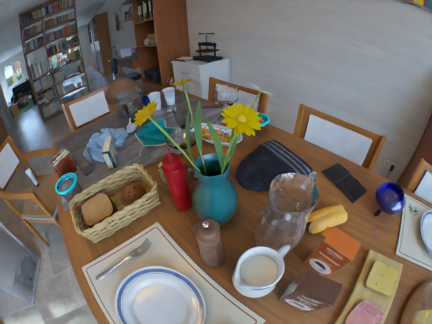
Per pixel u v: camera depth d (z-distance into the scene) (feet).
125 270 1.141
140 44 8.606
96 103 4.269
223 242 1.428
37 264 2.302
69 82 20.130
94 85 15.699
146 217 1.639
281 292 1.000
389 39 2.698
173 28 7.179
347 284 0.905
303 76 5.059
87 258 1.170
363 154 2.154
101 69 18.994
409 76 2.654
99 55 17.581
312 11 3.872
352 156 2.319
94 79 18.127
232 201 1.373
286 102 5.910
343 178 1.858
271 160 2.091
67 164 1.986
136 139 2.768
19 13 4.991
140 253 1.298
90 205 1.504
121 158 2.392
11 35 7.462
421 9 1.564
